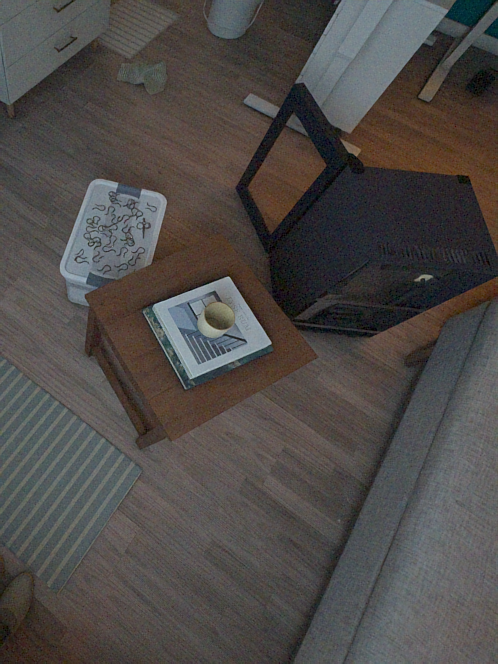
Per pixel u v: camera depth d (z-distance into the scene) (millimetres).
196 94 2216
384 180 1247
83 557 1306
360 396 1554
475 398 1128
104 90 2204
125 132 2082
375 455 1466
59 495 1372
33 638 1216
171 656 1209
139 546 1324
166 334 1061
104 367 1448
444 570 940
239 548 1331
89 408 1501
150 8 2511
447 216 1197
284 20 2516
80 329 1629
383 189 1232
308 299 1414
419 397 1344
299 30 2480
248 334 1041
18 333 1613
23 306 1662
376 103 2234
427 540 975
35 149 2014
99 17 2100
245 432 1485
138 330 1094
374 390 1566
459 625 898
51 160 1988
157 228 1511
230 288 1095
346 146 2052
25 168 1962
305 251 1470
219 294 1086
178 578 1291
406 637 888
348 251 1220
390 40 1680
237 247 1816
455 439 1085
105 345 1605
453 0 1538
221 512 1373
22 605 1202
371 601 970
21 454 1421
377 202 1210
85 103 2158
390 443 1354
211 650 1218
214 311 1033
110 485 1390
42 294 1687
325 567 1317
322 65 1900
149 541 1331
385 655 880
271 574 1304
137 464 1420
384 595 950
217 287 1095
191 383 1011
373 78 1813
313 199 1437
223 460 1442
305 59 2369
